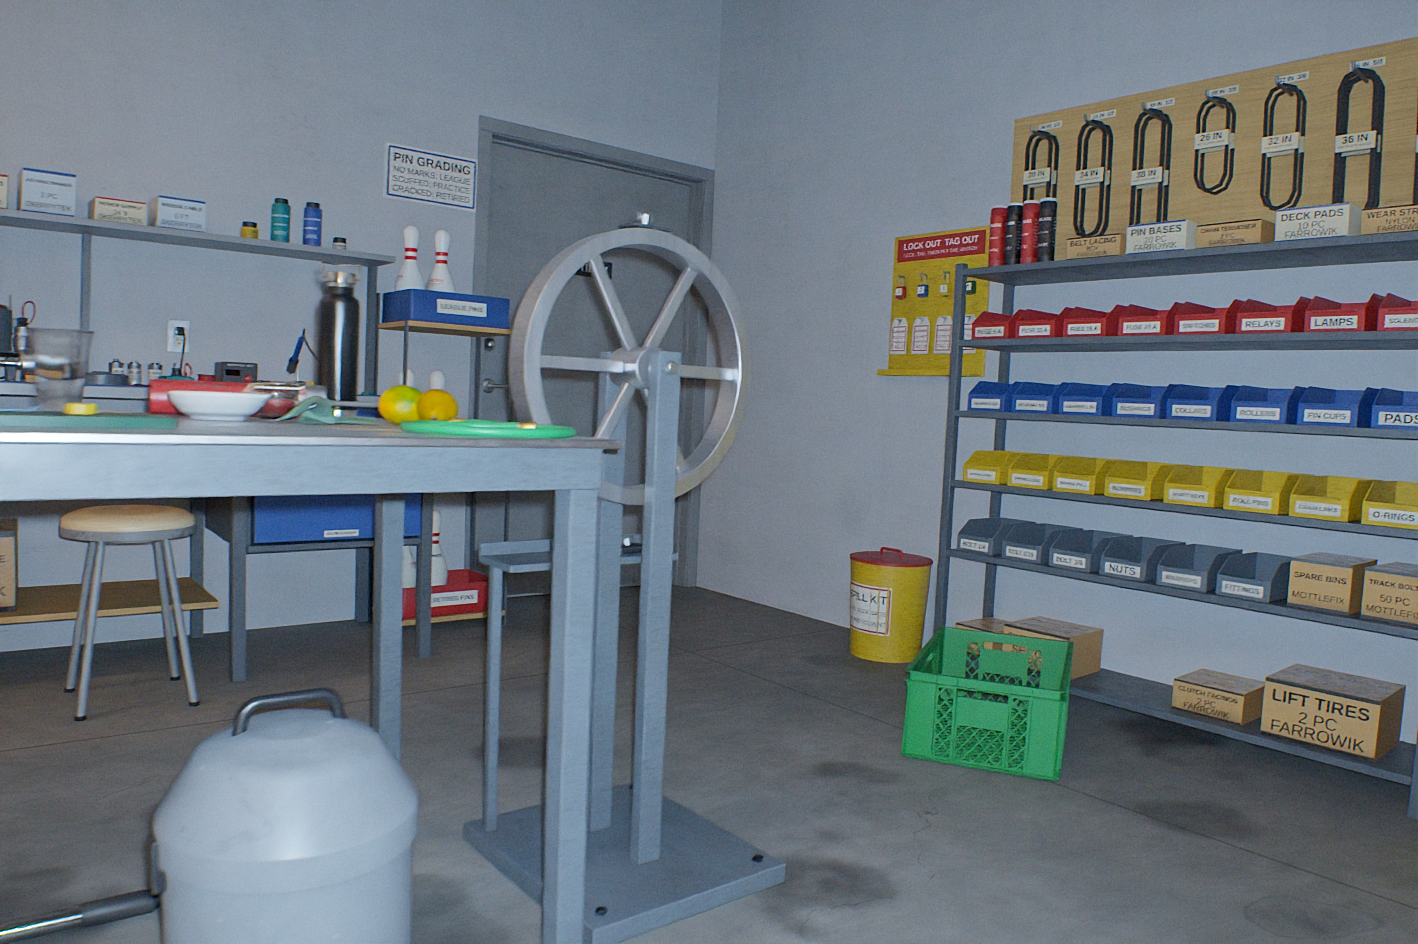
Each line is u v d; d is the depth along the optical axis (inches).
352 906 47.97
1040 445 134.34
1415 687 98.88
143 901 62.89
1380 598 92.37
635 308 185.01
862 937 65.89
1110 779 97.34
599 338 180.54
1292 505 98.23
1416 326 89.14
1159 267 113.72
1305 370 107.47
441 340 157.37
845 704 119.76
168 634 113.68
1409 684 99.33
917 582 140.58
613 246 69.40
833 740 106.32
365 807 48.89
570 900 55.08
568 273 67.29
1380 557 101.60
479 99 157.87
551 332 174.12
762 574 179.39
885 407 156.21
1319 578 96.72
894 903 70.78
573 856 54.97
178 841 46.09
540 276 67.85
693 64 184.23
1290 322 98.06
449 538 161.07
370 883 48.80
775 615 170.14
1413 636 88.74
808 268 169.55
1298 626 108.17
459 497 161.61
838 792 91.63
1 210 111.05
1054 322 119.63
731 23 185.14
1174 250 106.79
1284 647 109.35
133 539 100.59
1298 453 108.15
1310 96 105.66
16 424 39.62
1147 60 121.34
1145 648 122.53
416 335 154.66
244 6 134.28
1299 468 108.08
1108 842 82.36
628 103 175.88
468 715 108.89
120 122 126.01
